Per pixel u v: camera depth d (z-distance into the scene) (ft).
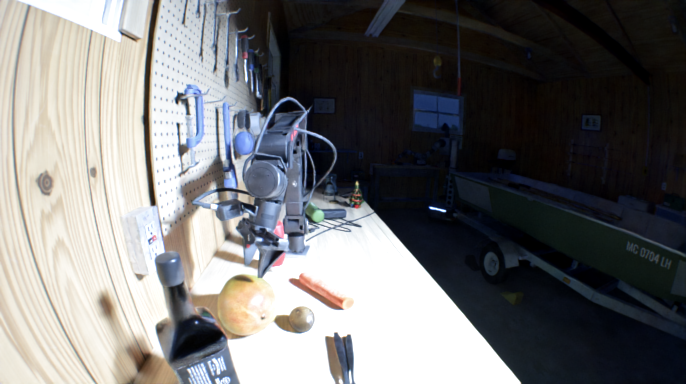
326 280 2.324
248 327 1.412
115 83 0.978
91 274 0.840
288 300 1.990
